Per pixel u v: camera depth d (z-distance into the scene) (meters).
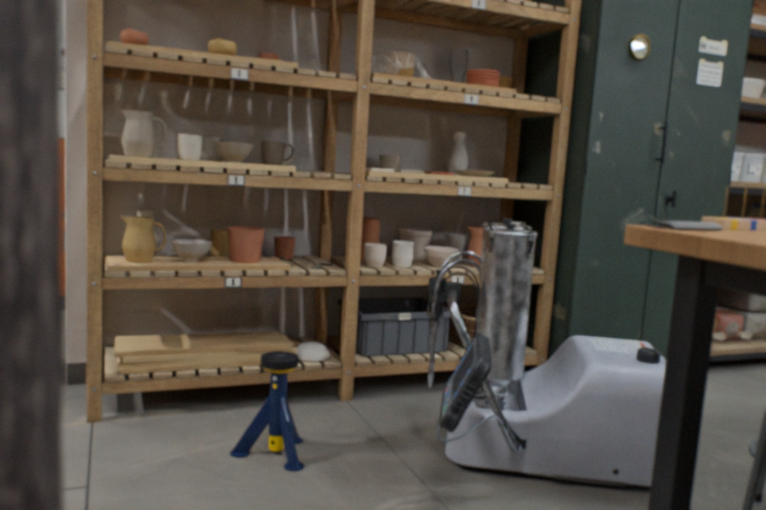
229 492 1.778
